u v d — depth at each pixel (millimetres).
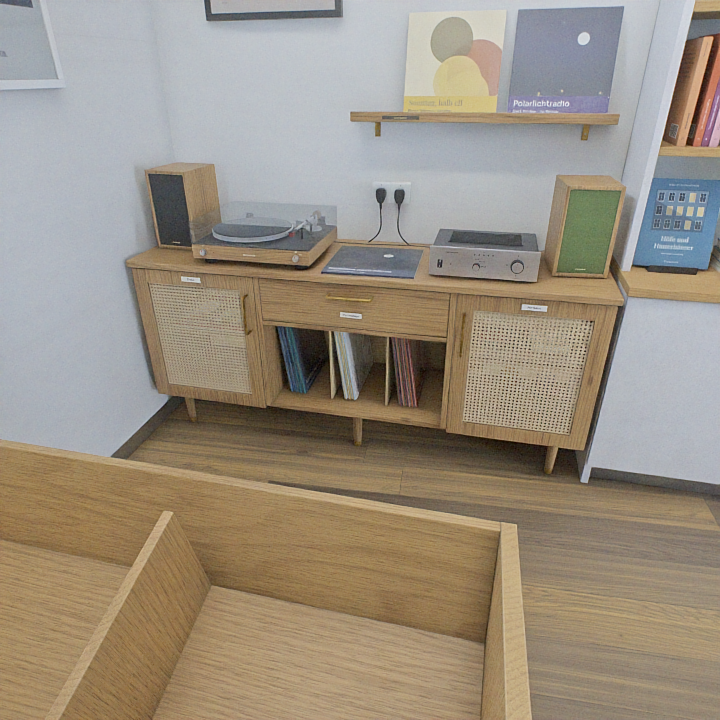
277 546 652
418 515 598
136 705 549
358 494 1920
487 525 585
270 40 1919
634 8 1636
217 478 657
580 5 1664
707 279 1634
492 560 588
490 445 2168
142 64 1952
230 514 655
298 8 1832
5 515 747
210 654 629
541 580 1590
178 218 1984
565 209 1646
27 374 1598
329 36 1869
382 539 614
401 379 2029
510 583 498
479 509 1851
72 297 1740
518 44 1728
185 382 2157
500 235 1829
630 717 1252
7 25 1390
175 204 1961
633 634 1436
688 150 1520
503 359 1780
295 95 1985
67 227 1688
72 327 1755
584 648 1402
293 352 2096
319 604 660
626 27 1662
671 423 1758
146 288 1979
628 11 1643
